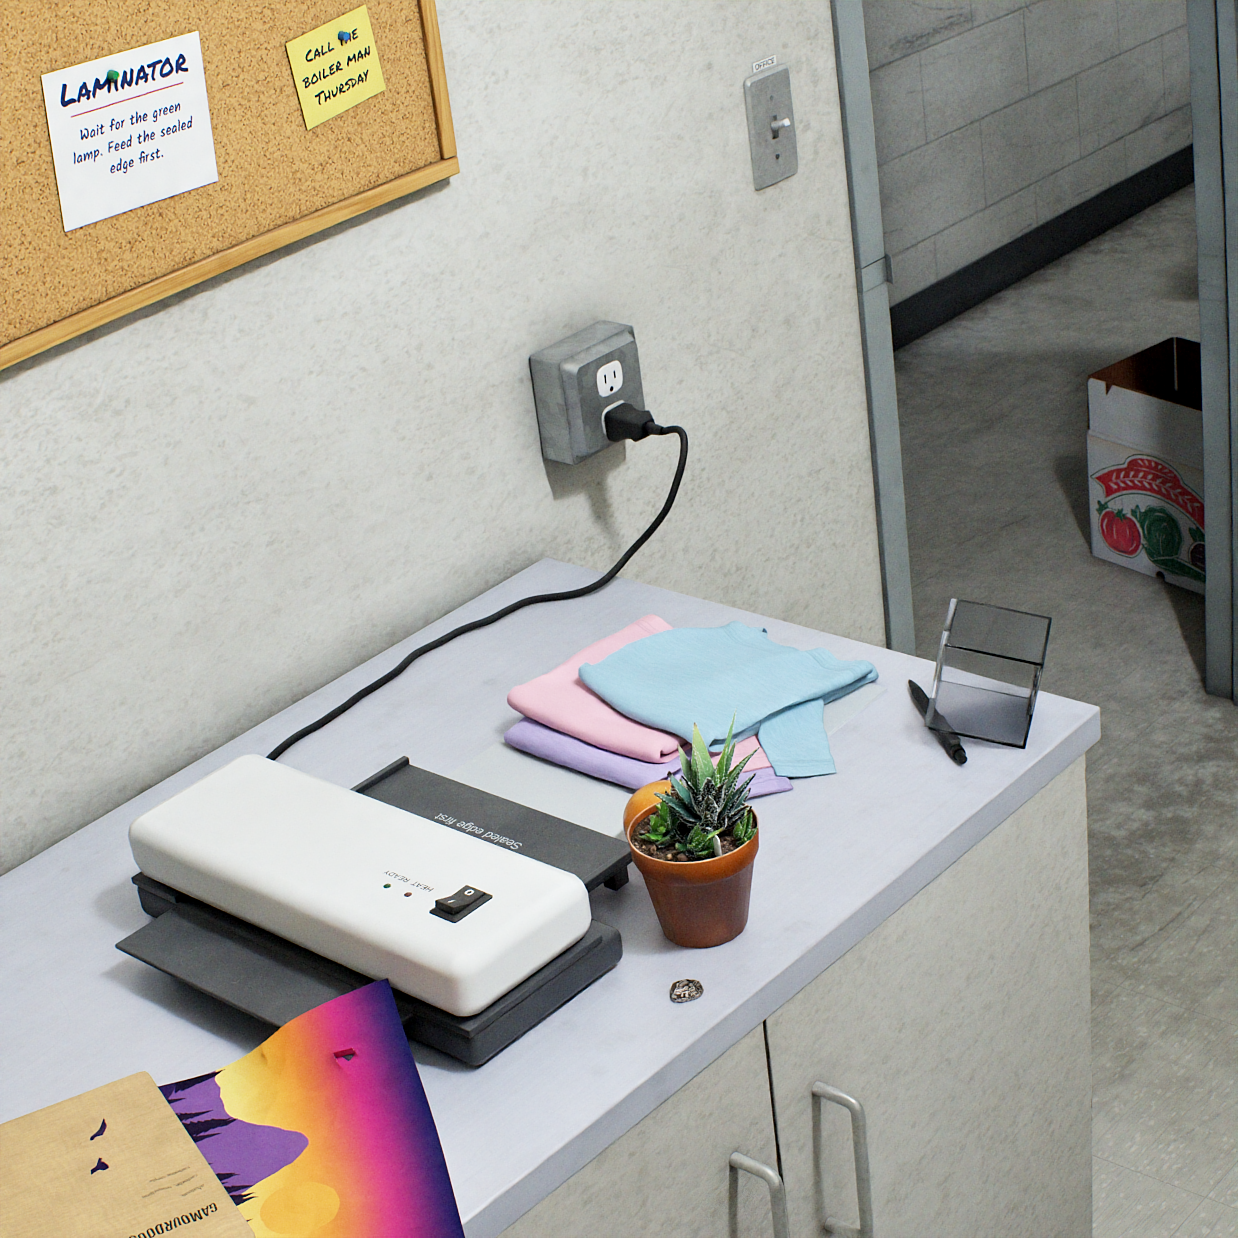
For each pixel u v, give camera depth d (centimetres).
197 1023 166.4
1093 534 415.0
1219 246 335.1
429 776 187.2
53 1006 170.1
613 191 224.0
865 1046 175.2
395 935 158.4
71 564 186.7
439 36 200.7
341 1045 156.5
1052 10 532.5
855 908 169.8
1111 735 363.0
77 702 190.1
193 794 177.6
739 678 193.1
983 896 183.2
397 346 207.8
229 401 195.1
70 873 186.2
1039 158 541.2
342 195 197.5
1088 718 189.3
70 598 187.3
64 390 182.4
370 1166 150.2
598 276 225.1
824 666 197.2
